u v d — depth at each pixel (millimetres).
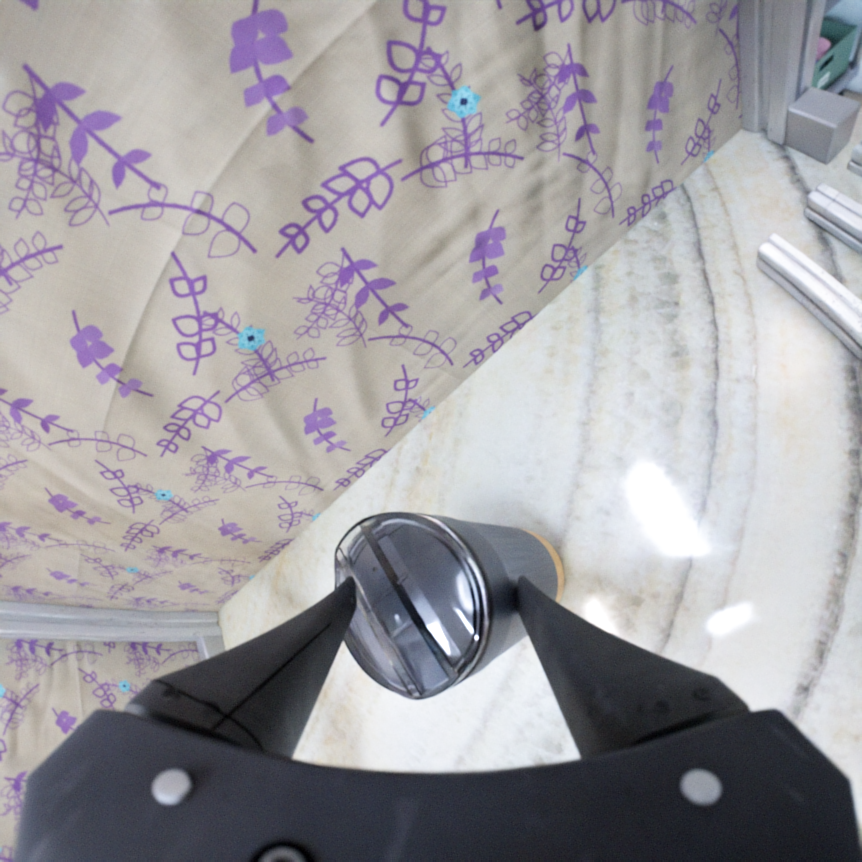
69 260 109
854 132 576
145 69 74
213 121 103
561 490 237
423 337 251
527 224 209
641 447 211
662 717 51
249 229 148
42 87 59
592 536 217
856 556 111
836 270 139
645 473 206
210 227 138
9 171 70
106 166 92
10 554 204
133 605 373
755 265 178
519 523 250
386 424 307
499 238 211
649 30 117
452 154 158
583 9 105
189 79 85
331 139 131
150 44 68
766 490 156
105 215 106
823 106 119
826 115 118
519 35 113
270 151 124
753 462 164
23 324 112
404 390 285
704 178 206
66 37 53
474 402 296
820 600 119
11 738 178
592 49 124
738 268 186
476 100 137
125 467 213
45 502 192
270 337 200
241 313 180
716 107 166
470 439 290
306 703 80
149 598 375
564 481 238
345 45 99
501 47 117
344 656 313
